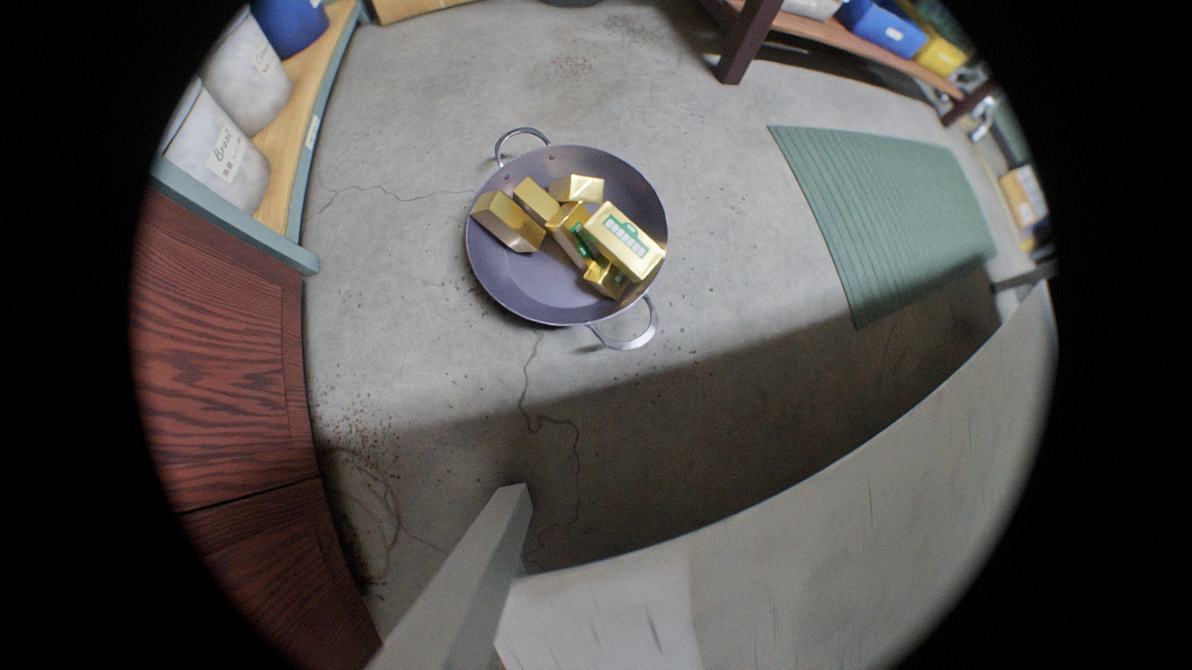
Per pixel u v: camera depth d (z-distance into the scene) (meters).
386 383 0.497
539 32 0.717
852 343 0.587
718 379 0.547
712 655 0.236
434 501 0.462
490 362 0.522
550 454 0.498
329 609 0.267
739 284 0.590
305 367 0.484
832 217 0.649
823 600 0.256
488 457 0.488
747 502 0.501
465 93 0.645
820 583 0.262
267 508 0.258
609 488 0.493
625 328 0.553
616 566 0.260
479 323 0.534
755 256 0.606
